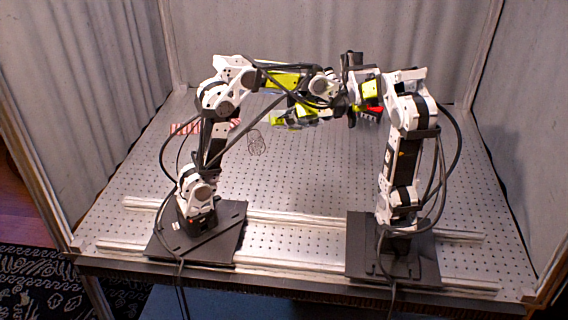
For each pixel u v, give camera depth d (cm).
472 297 103.6
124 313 192.7
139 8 149.2
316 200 130.2
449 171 102.2
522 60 129.3
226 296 173.6
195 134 157.9
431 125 87.4
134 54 147.8
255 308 169.3
